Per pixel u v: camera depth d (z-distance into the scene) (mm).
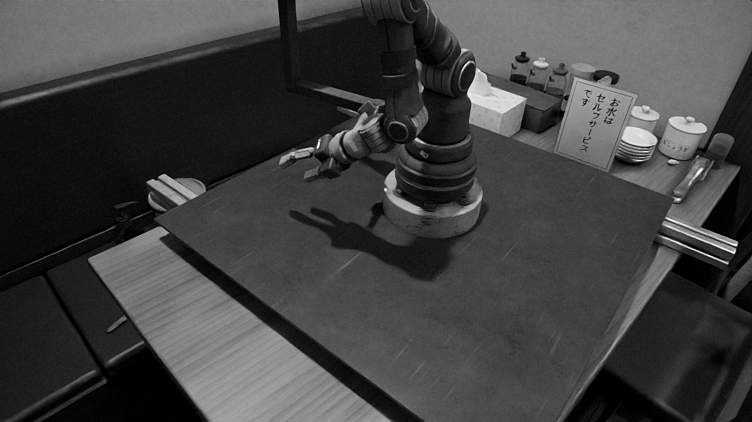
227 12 1293
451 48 637
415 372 585
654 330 1059
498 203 869
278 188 884
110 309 1072
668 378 961
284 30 860
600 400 1406
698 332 1058
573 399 613
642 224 834
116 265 777
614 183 935
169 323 688
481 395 562
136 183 1242
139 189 1256
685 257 1291
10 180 1024
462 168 743
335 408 593
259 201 850
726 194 1153
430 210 767
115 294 729
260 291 681
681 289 1163
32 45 1009
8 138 986
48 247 1150
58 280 1136
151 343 661
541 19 1310
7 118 968
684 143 1080
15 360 957
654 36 1131
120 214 1090
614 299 690
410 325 642
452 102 694
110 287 739
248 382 618
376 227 803
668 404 915
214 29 1288
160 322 689
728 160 1119
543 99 1199
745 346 1030
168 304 716
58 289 1117
